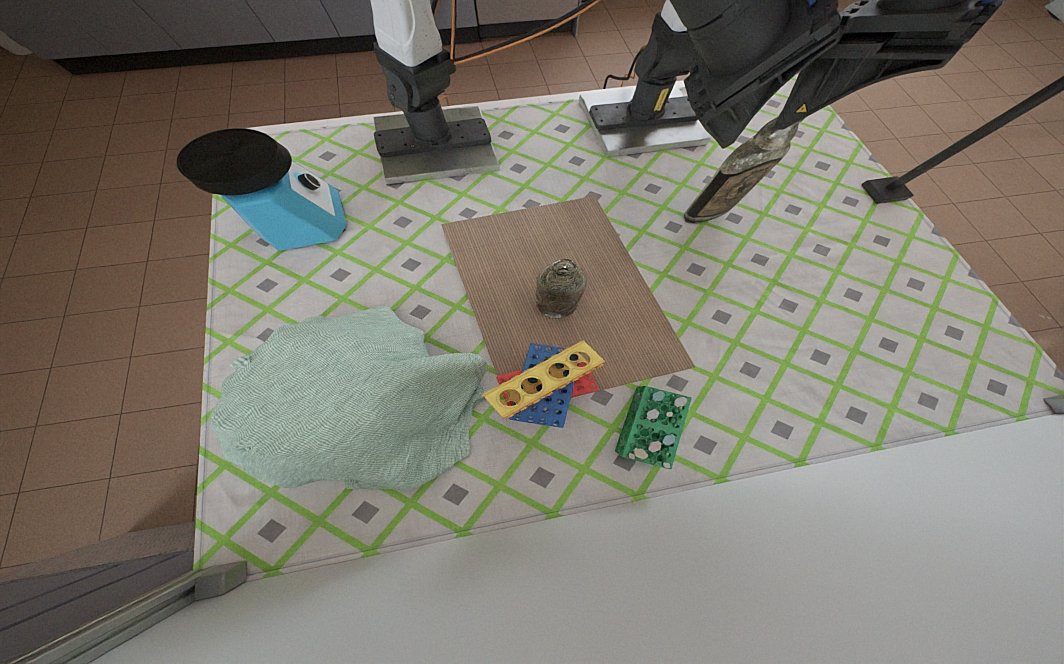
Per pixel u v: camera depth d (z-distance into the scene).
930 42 0.232
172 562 0.639
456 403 0.356
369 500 0.357
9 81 1.673
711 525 0.272
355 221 0.486
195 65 1.736
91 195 1.430
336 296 0.442
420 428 0.328
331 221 0.452
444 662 0.173
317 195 0.441
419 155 0.513
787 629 0.155
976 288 0.461
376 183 0.511
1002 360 0.424
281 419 0.258
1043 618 0.137
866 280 0.463
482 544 0.317
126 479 1.043
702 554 0.231
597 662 0.155
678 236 0.484
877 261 0.474
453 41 0.371
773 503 0.292
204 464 0.368
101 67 1.681
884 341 0.431
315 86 1.692
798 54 0.236
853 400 0.403
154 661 0.221
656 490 0.365
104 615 0.259
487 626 0.195
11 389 1.135
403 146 0.506
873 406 0.401
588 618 0.187
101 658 0.236
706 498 0.331
